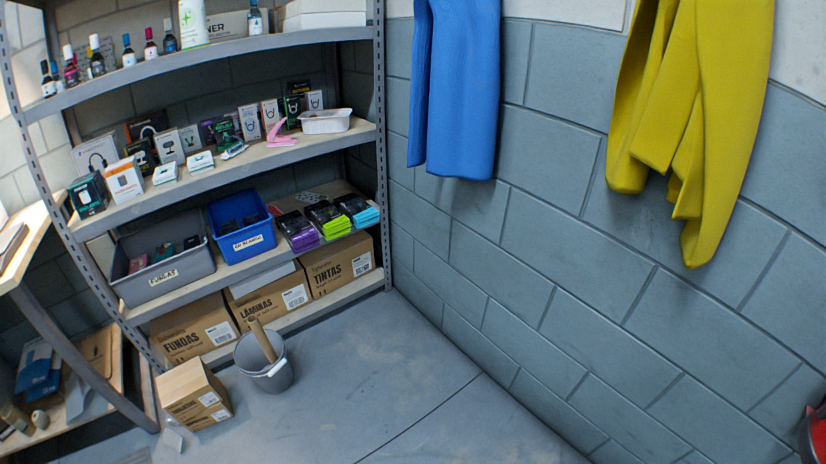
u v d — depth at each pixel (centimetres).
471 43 62.3
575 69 53.6
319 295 135.9
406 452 91.9
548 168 67.9
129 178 64.6
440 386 114.2
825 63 17.0
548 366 89.1
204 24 63.7
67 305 81.5
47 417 49.9
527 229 79.3
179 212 109.3
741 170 30.6
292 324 124.8
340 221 115.2
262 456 84.5
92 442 66.0
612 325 66.5
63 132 62.6
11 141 46.5
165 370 89.8
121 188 63.8
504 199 82.0
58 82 45.5
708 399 47.7
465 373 119.1
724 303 43.0
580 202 64.3
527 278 85.0
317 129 103.7
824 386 23.7
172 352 95.0
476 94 67.2
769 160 30.4
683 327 51.2
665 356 56.4
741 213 36.9
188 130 92.1
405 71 94.0
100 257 89.2
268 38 71.0
